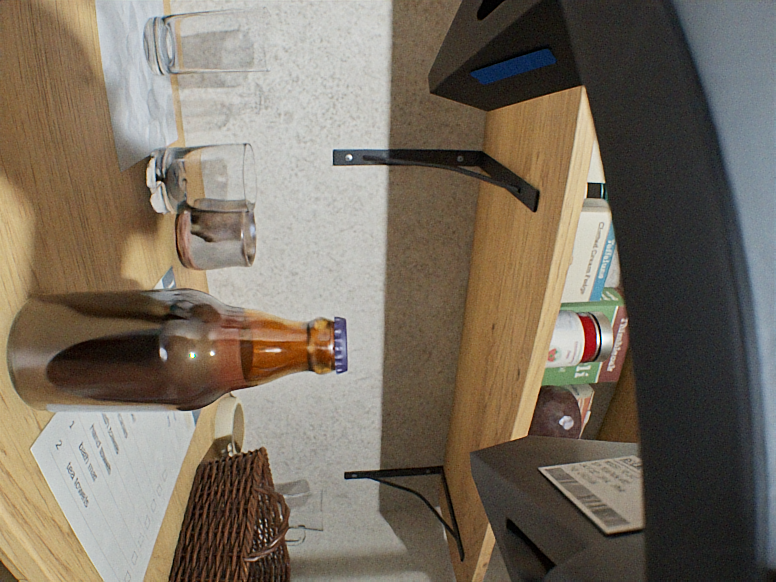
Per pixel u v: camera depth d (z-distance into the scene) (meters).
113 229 0.367
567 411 0.552
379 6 0.500
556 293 0.427
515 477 0.060
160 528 0.432
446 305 0.717
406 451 0.875
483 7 0.072
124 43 0.365
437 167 0.554
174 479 0.482
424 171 0.608
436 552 0.879
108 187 0.356
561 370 0.677
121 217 0.382
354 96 0.551
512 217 0.502
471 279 0.675
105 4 0.321
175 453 0.491
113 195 0.366
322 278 0.674
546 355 0.464
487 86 0.084
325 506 0.941
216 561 0.448
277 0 0.486
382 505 0.955
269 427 0.813
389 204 0.627
